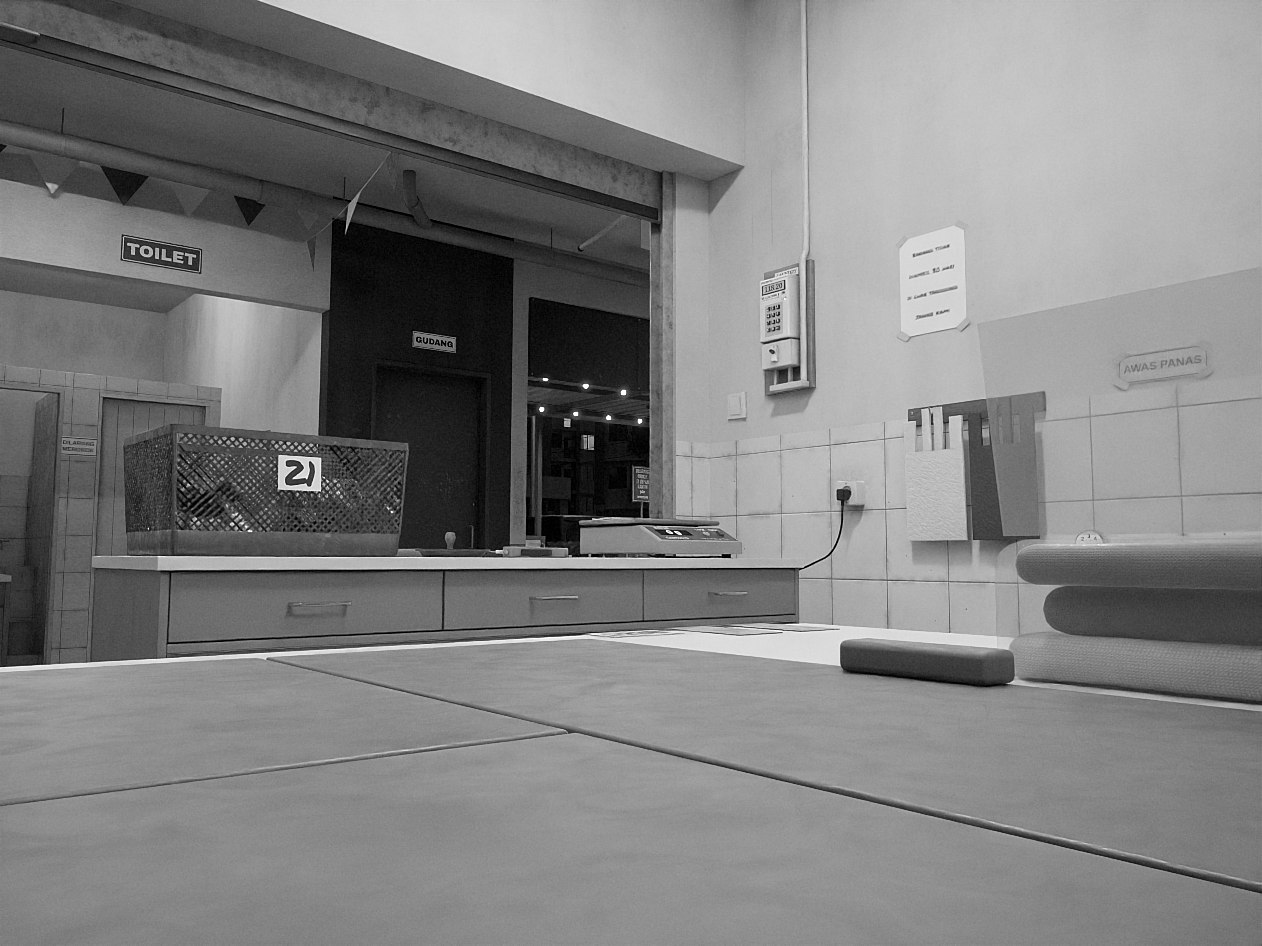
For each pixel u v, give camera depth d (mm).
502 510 6553
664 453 3349
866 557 2911
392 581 2060
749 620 2685
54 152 4756
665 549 2650
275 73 2633
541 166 3142
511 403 6649
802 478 3119
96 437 6927
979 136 2697
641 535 2701
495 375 6586
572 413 12531
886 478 2872
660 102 3176
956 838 202
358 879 175
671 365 3394
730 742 306
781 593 2768
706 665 526
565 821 214
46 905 161
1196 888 171
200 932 150
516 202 6065
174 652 1794
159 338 8823
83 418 6884
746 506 3302
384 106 2821
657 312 3458
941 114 2796
